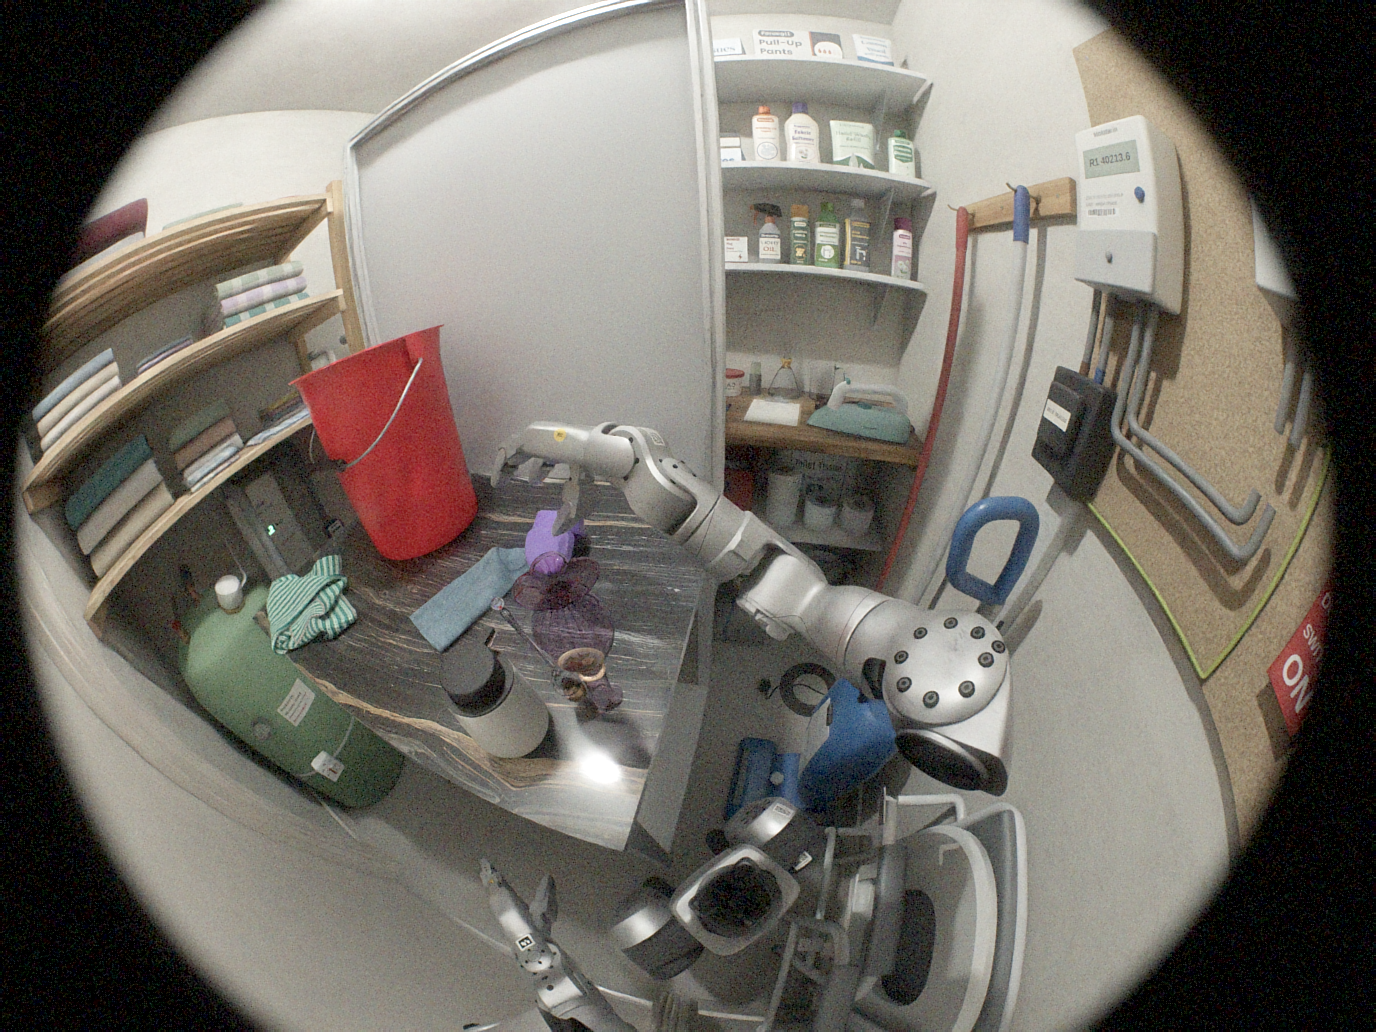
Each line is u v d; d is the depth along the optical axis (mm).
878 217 816
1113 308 160
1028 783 258
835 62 383
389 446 459
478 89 304
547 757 312
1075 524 299
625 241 481
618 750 321
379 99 481
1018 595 384
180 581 432
